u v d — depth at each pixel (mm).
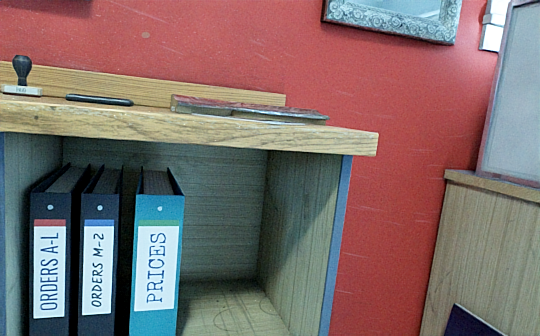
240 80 875
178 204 555
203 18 825
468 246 1019
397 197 1073
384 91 998
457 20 989
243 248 931
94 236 527
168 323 584
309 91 932
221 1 830
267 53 883
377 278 1104
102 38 772
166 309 579
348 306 1090
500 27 1060
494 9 1036
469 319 982
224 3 833
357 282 1085
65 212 510
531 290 853
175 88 814
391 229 1087
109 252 537
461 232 1043
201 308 789
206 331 710
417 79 1022
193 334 697
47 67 734
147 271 559
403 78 1008
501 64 974
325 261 609
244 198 907
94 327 550
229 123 469
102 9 762
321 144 513
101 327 553
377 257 1090
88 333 549
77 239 595
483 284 970
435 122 1066
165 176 725
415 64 1012
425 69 1024
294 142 501
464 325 992
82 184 628
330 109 959
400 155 1050
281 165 817
